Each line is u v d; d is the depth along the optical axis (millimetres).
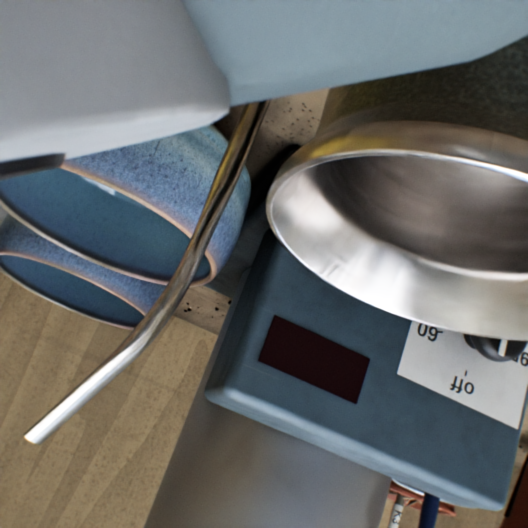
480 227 178
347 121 126
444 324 175
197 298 628
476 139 107
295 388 292
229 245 307
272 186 137
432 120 113
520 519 630
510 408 326
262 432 338
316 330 301
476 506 322
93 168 259
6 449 645
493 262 171
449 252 177
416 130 111
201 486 337
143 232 376
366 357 306
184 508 337
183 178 271
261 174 363
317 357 298
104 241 372
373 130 115
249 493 327
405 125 113
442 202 183
